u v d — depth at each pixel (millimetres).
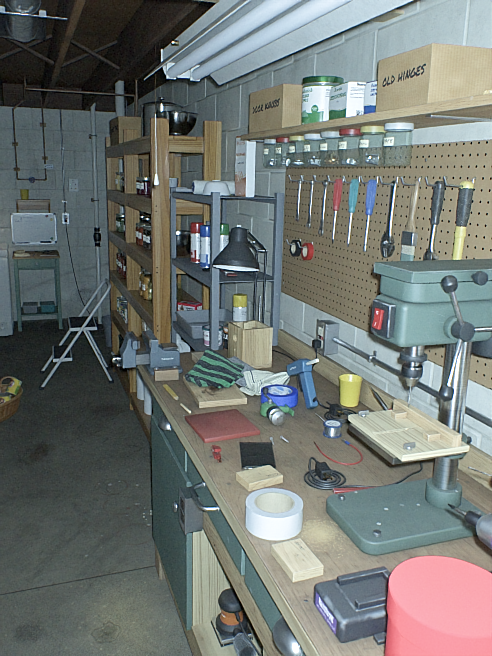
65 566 2529
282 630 1084
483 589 782
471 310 1130
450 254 1470
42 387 4564
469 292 1107
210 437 1610
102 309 6938
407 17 1623
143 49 3208
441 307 1107
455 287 1019
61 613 2259
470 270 1094
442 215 1490
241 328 2198
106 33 3901
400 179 1647
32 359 5304
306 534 1203
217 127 3088
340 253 1987
